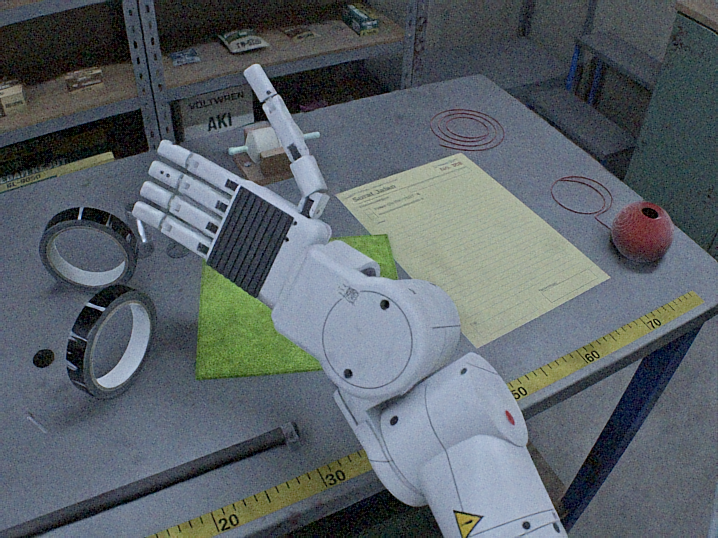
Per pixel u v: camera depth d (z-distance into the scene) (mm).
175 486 526
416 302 410
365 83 2593
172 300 685
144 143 2206
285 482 535
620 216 741
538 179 876
